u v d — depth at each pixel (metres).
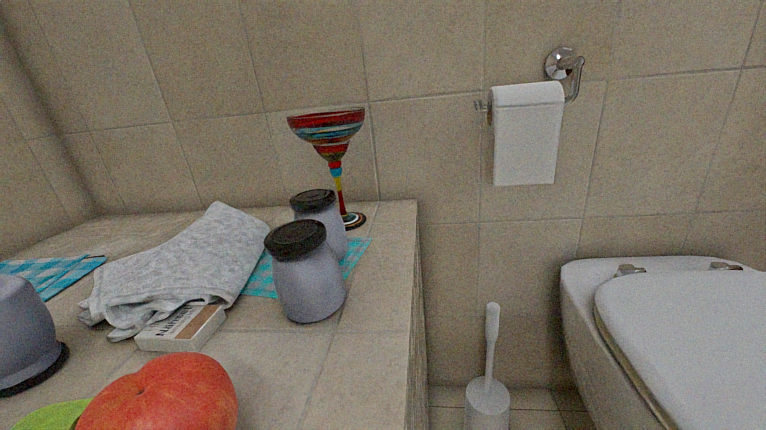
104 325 0.347
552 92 0.429
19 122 0.580
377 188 0.620
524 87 0.439
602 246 0.622
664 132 0.521
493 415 0.628
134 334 0.317
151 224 0.631
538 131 0.445
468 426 0.688
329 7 0.496
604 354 0.433
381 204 0.608
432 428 0.747
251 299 0.366
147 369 0.187
